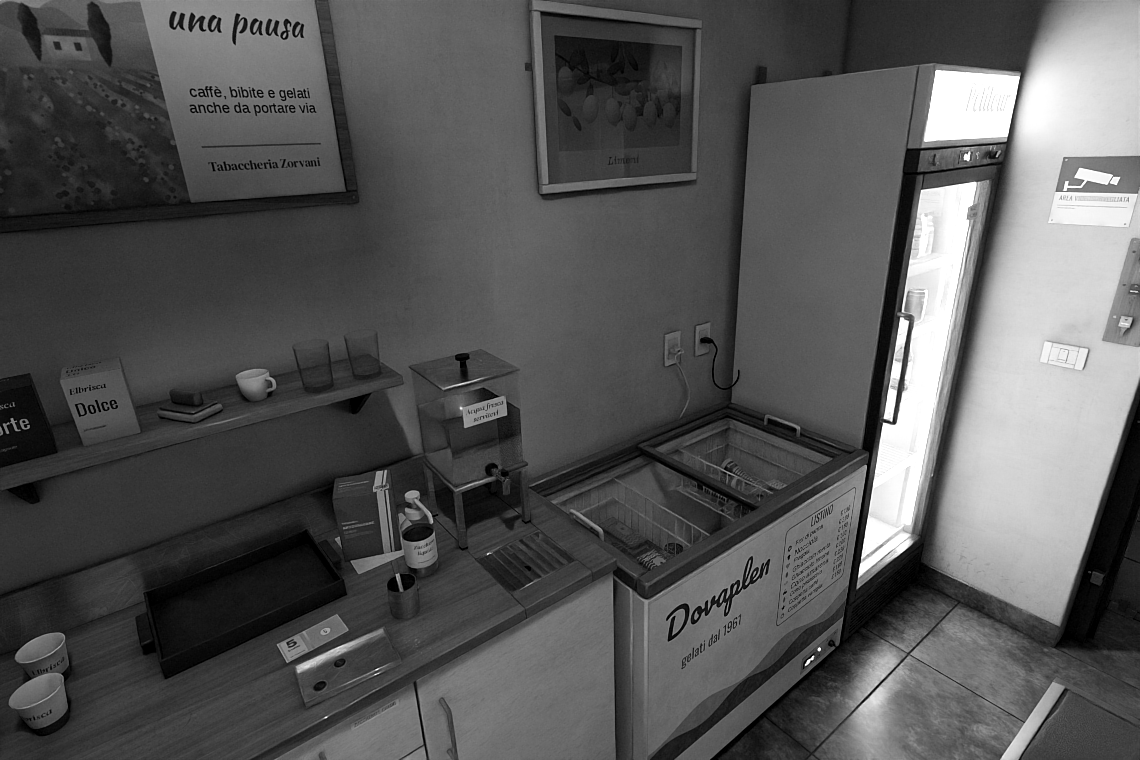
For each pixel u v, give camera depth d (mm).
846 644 2309
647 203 1920
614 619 1544
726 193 2132
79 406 1040
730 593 1638
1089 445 2019
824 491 1825
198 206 1192
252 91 1201
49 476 1002
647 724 1559
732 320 2345
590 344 1932
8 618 1182
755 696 1907
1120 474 2053
